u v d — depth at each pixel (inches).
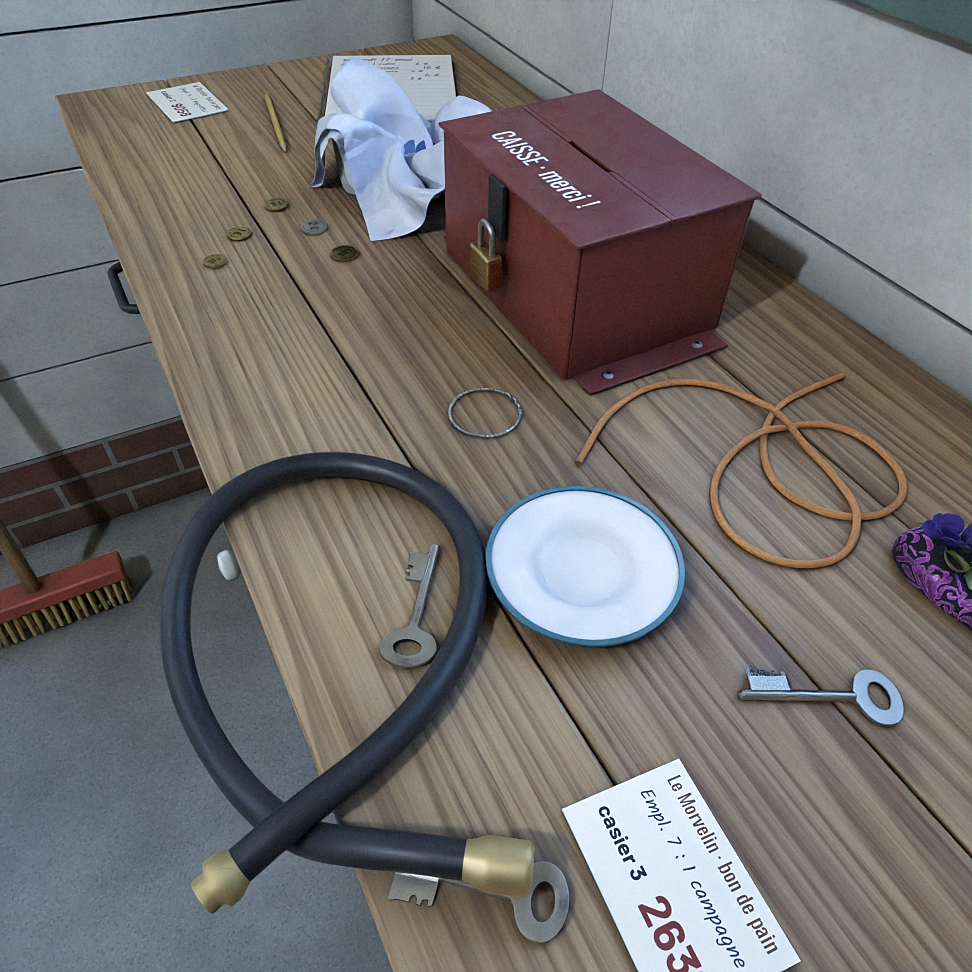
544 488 21.92
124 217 31.64
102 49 44.64
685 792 16.09
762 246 30.50
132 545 64.76
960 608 18.84
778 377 25.40
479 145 25.50
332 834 14.93
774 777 16.44
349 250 30.06
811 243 28.36
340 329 26.82
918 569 19.45
